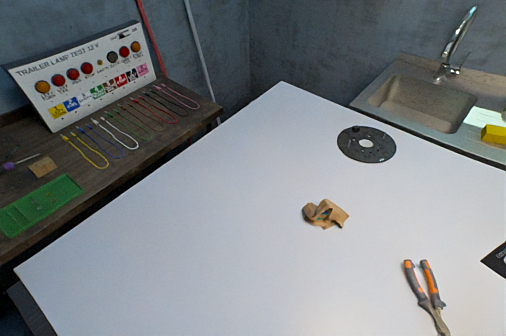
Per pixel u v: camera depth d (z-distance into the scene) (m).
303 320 0.816
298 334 0.794
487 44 1.501
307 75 2.253
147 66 1.581
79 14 1.438
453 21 1.525
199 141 1.300
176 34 1.884
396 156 1.211
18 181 1.190
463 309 0.834
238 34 2.307
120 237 0.997
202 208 1.064
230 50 2.319
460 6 1.483
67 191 1.146
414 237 0.972
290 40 2.180
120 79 1.499
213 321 0.819
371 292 0.861
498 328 0.814
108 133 1.368
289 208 1.055
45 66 1.235
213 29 2.095
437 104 1.643
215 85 2.366
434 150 1.228
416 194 1.084
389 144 1.243
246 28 2.346
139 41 1.485
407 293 0.858
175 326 0.814
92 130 1.384
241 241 0.974
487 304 0.846
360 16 1.778
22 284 0.912
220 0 2.029
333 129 1.330
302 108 1.438
